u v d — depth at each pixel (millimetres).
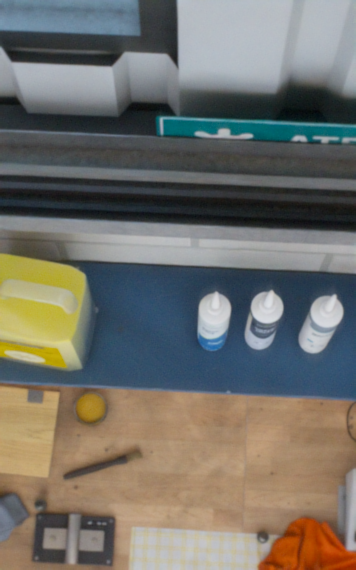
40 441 2961
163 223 1469
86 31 1349
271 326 1823
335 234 1419
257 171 1485
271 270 2037
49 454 2952
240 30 1279
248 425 2979
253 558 2894
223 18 1255
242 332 1998
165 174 1469
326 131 1411
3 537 2899
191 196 1461
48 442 2960
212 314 1783
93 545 2890
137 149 1490
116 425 2983
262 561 2877
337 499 2929
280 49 1318
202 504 2930
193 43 1315
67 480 2949
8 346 1850
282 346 1990
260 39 1297
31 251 2002
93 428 2982
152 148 1483
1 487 2947
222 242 1889
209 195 1461
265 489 2937
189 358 1987
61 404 2999
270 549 2899
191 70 1384
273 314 1789
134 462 2959
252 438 2970
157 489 2941
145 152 1494
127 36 1351
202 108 1491
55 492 2942
